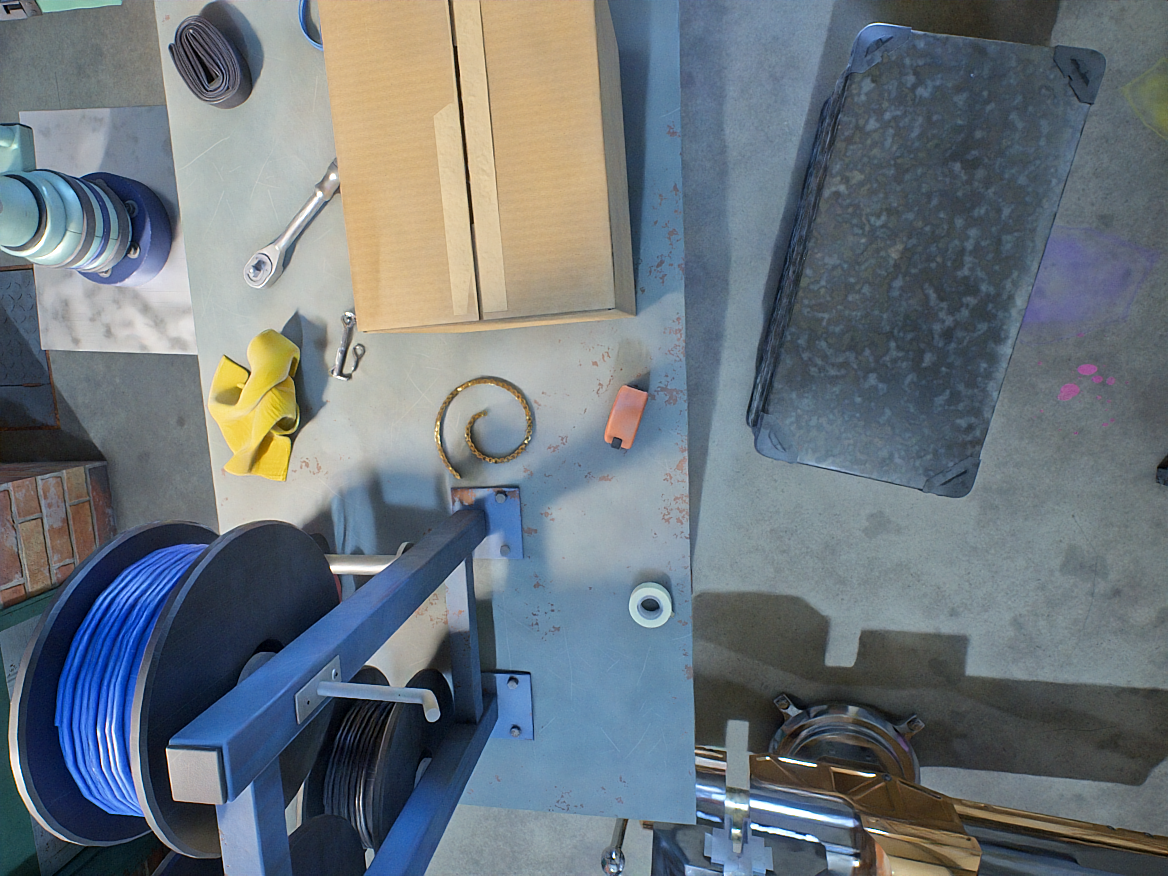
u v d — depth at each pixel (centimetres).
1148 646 158.1
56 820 43.6
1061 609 160.4
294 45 87.2
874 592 167.9
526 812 195.4
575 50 54.6
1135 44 141.3
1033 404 155.0
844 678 172.5
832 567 168.9
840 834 142.8
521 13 55.0
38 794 42.5
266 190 90.9
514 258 58.0
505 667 94.8
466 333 88.7
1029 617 162.0
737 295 163.5
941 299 123.8
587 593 90.9
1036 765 166.9
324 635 53.6
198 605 44.6
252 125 89.9
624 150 79.8
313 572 58.4
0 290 202.3
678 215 81.6
